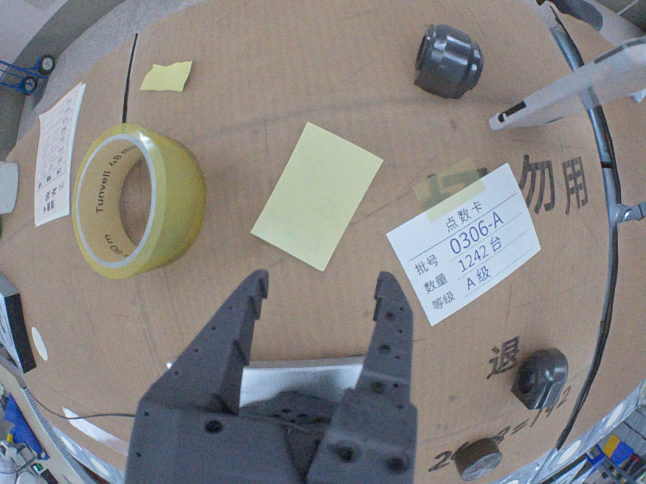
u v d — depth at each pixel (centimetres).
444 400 17.9
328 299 17.7
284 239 17.1
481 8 14.3
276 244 17.0
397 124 16.3
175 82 16.9
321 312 17.8
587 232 15.6
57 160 18.3
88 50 114.6
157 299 18.7
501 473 18.6
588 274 15.9
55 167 18.4
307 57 16.2
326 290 17.7
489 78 15.2
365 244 17.2
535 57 14.3
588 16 38.2
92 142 18.0
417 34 15.3
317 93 16.5
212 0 16.1
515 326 16.9
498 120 13.9
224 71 16.7
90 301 19.6
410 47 15.5
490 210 16.2
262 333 18.2
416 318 17.5
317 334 18.0
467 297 16.9
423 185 16.5
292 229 17.2
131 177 18.0
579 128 14.6
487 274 16.7
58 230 19.4
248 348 9.0
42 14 56.6
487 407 17.7
